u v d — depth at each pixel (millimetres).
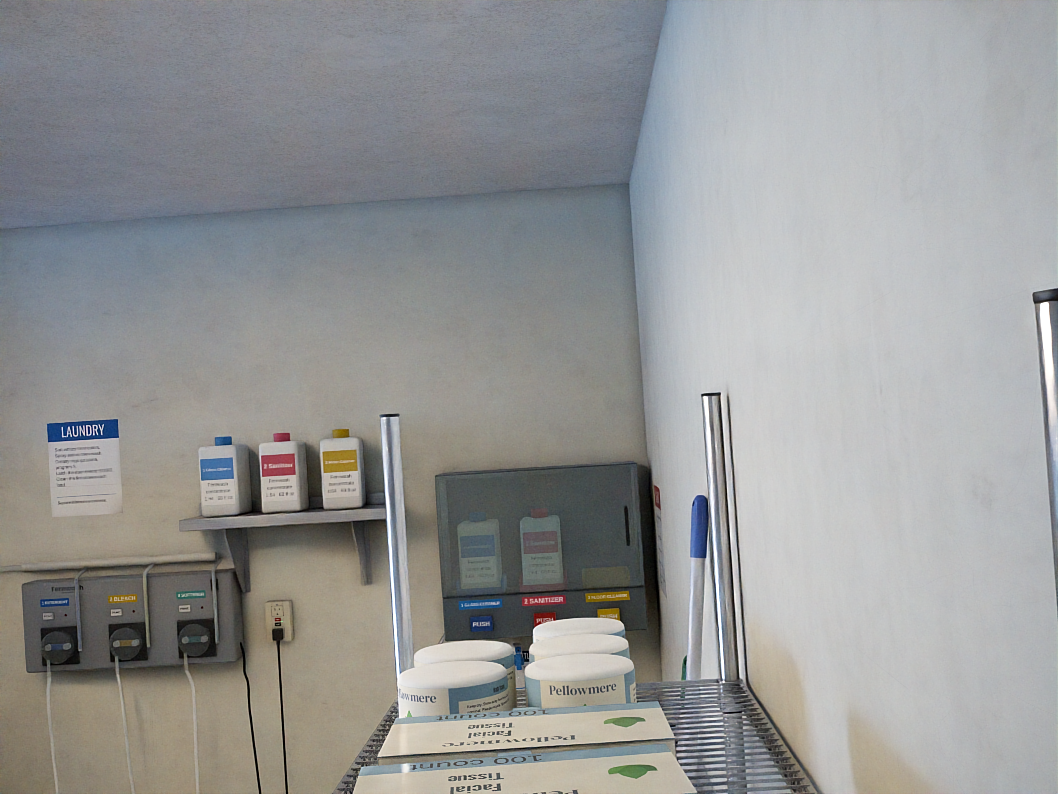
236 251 3598
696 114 1738
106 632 3480
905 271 721
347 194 3462
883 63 738
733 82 1360
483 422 3557
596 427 3544
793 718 1233
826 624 1031
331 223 3589
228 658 3465
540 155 3132
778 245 1144
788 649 1237
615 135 2970
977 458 612
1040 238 512
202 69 2251
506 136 2910
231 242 3599
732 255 1463
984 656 621
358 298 3580
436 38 2166
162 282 3603
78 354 3607
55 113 2468
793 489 1149
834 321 924
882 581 826
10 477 3604
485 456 3554
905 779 796
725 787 1939
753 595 1472
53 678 3583
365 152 2978
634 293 3551
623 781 773
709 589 1995
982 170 577
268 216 3597
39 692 3584
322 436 3573
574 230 3562
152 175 3069
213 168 3039
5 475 3605
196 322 3596
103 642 3480
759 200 1236
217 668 3566
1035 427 532
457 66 2337
